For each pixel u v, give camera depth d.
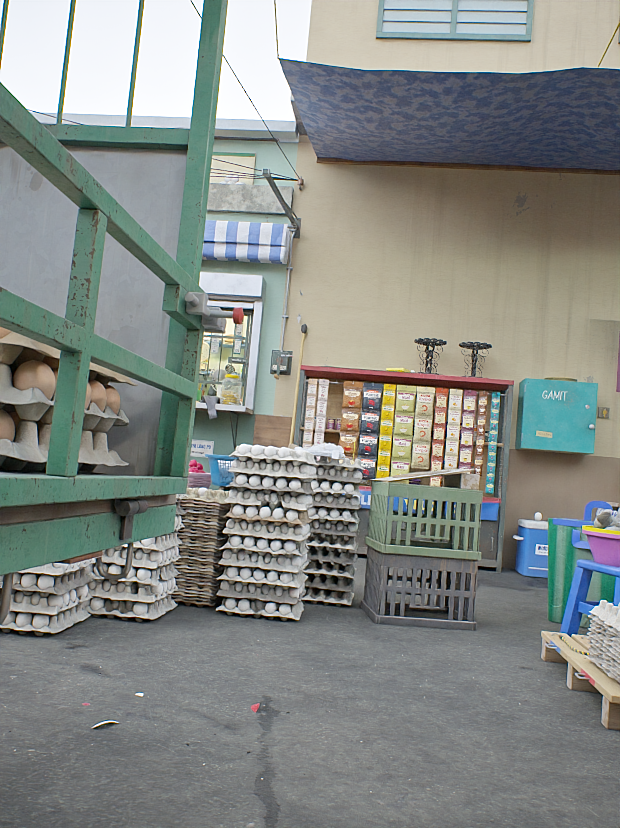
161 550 2.359
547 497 4.929
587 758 1.472
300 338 5.205
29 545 0.615
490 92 3.605
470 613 2.684
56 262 1.086
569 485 4.920
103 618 2.339
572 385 4.752
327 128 4.397
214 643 2.142
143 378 0.799
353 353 5.155
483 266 5.109
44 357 0.823
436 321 5.111
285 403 5.176
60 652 1.902
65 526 0.682
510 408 4.671
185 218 1.046
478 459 4.701
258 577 2.547
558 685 2.014
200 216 1.045
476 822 1.148
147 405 1.052
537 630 2.787
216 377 5.429
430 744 1.473
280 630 2.393
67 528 0.687
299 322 5.215
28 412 0.748
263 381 5.207
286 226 5.090
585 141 4.309
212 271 5.317
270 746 1.387
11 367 0.804
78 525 0.711
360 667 2.018
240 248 5.122
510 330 5.051
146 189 1.080
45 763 1.224
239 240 5.105
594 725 1.689
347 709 1.646
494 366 5.042
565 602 2.968
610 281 5.007
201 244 1.060
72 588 2.144
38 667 1.756
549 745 1.528
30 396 0.722
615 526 2.598
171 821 1.066
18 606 2.054
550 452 4.952
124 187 1.084
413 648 2.304
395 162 5.210
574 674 1.979
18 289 1.089
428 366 5.090
